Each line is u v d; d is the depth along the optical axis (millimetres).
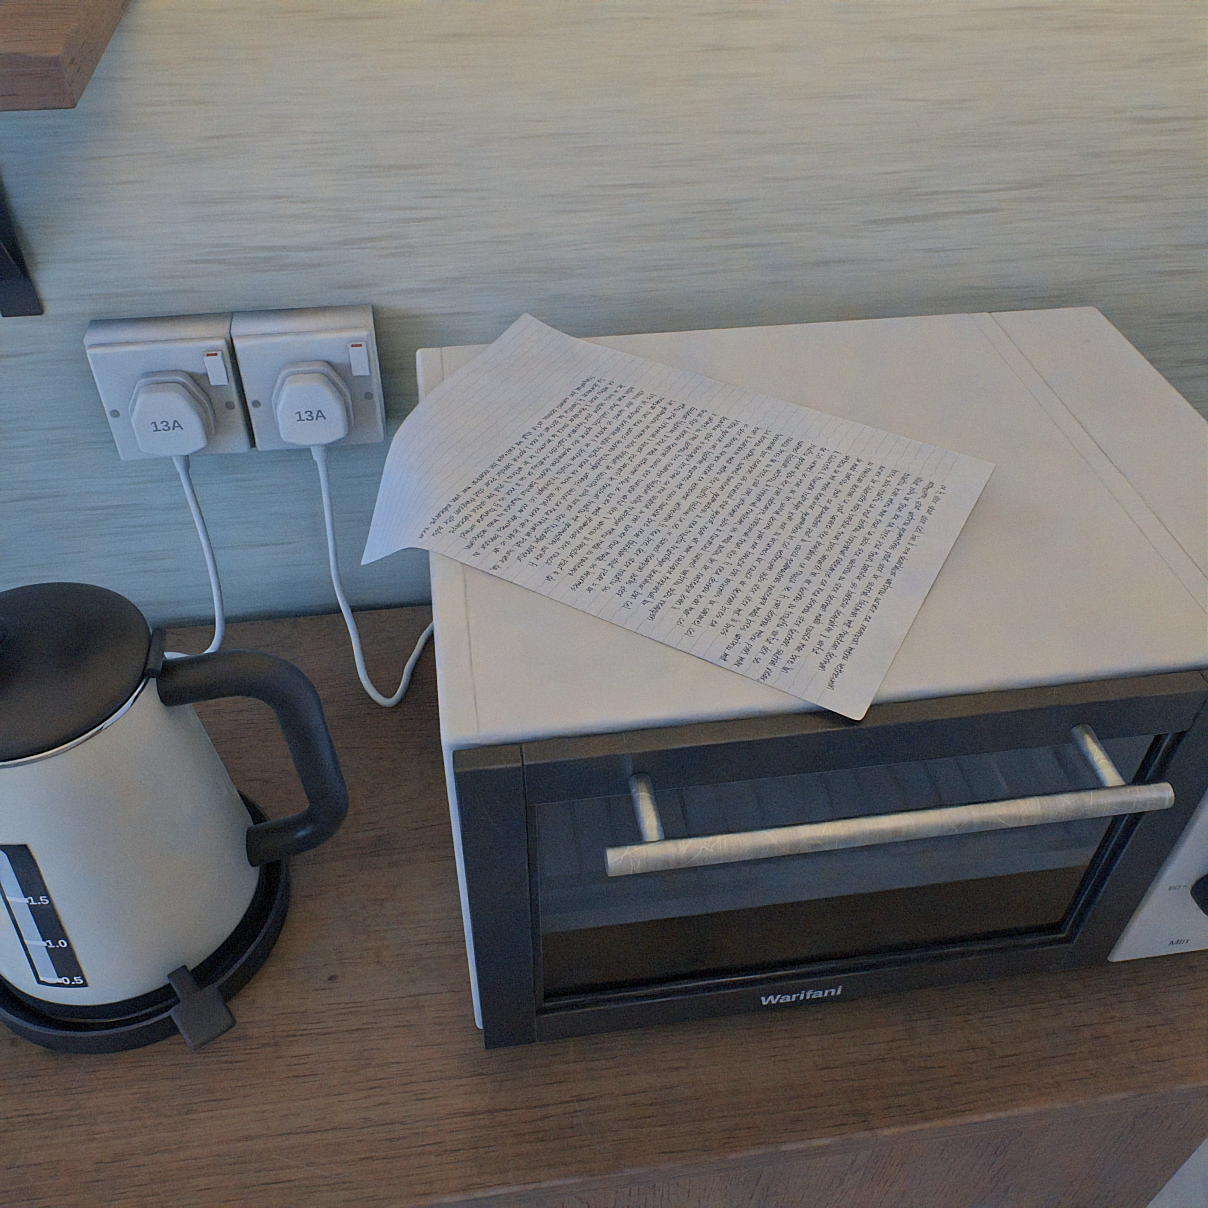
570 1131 604
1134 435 631
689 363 681
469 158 691
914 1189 704
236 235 701
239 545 858
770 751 477
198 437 723
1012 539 562
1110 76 717
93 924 581
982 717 484
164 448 725
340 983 665
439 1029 645
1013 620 519
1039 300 819
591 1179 588
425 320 758
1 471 785
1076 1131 679
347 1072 626
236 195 684
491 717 472
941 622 518
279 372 728
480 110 673
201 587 879
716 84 683
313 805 643
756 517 571
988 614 522
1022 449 620
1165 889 611
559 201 717
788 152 718
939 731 486
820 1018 653
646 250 748
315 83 649
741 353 691
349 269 726
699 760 474
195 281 716
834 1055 637
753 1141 601
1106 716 496
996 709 484
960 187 752
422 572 902
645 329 787
